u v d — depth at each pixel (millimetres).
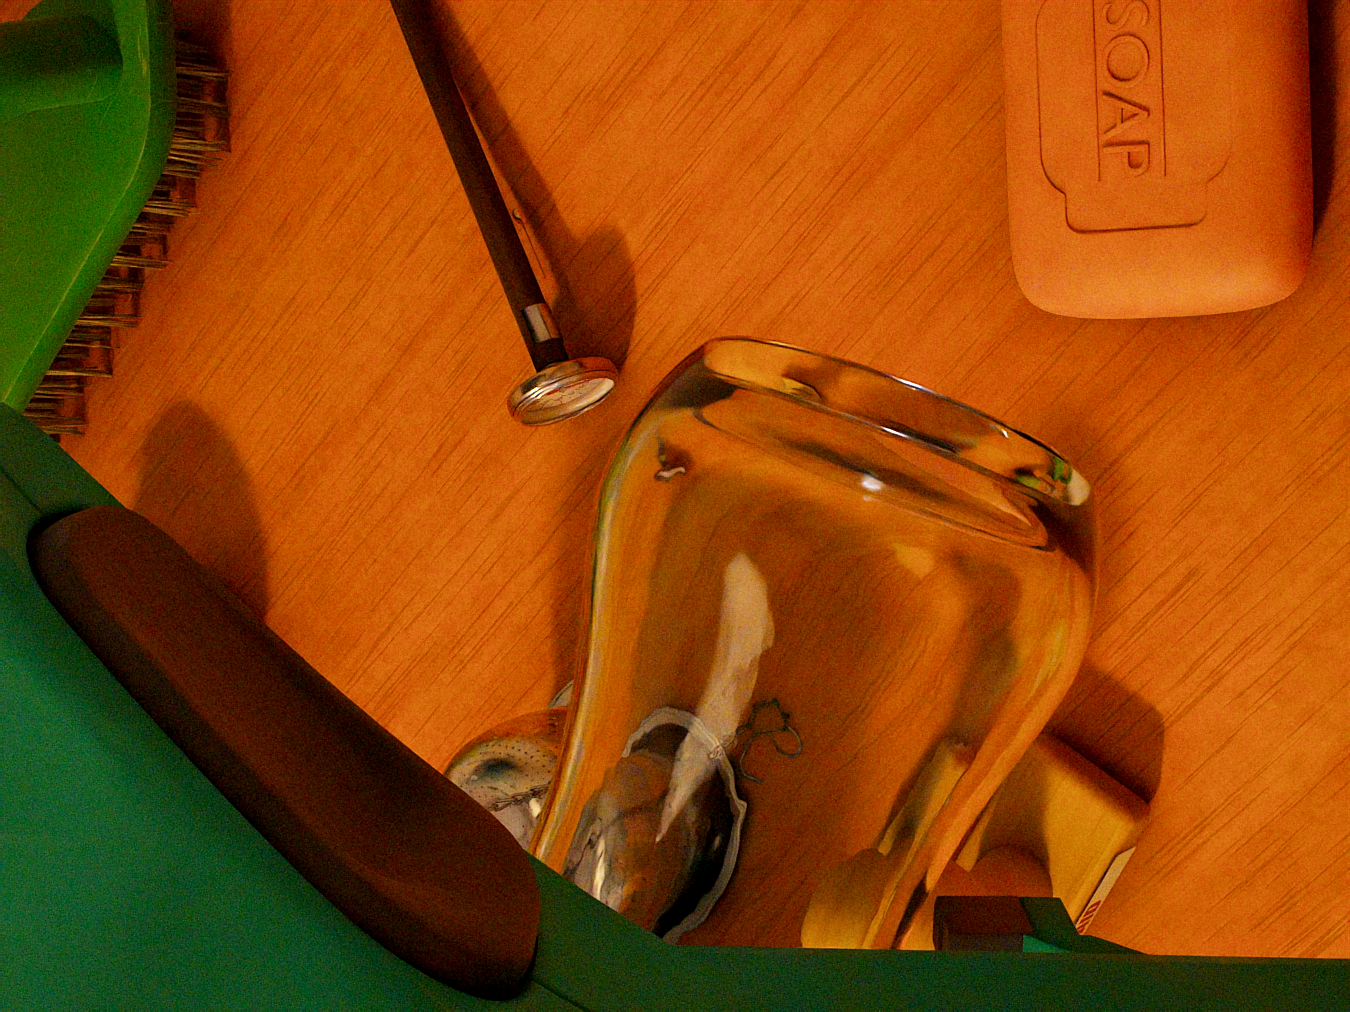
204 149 650
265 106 645
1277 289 476
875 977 222
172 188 664
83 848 102
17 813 102
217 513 664
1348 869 495
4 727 103
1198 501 508
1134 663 518
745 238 565
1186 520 509
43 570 109
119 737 102
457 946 105
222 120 654
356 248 630
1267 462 499
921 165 538
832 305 553
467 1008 103
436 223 615
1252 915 507
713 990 124
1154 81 479
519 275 583
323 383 640
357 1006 99
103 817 102
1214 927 512
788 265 559
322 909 101
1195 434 507
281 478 650
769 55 558
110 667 106
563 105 591
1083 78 487
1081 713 525
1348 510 490
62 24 620
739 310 567
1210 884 511
